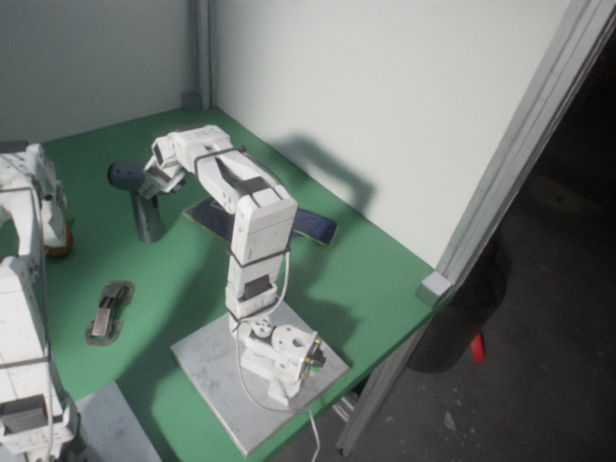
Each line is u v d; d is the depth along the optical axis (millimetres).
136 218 647
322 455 1194
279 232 397
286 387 492
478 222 579
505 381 1445
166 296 606
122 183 599
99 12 778
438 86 577
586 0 384
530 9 455
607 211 2336
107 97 886
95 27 789
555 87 433
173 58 936
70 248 634
